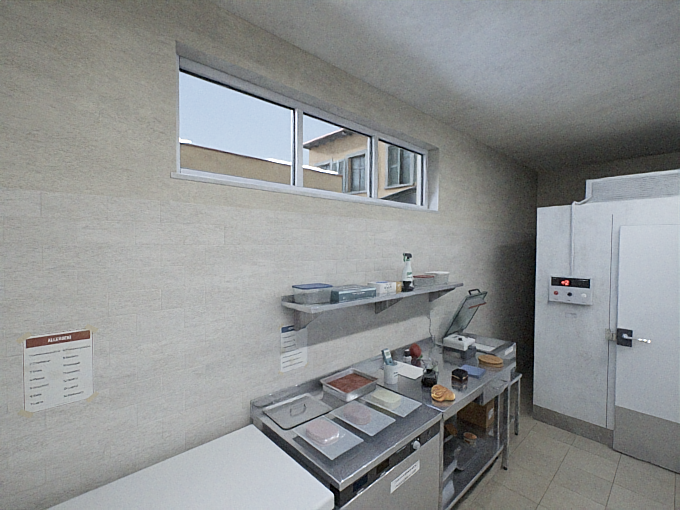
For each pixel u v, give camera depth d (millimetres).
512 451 2859
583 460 2745
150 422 1472
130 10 1380
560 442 2995
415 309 2927
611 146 3911
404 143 2943
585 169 4813
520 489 2415
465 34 1847
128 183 1391
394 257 2695
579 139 3660
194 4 1558
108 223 1346
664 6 1622
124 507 1171
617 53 2021
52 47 1214
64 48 1237
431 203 3206
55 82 1222
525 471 2607
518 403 3084
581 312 3079
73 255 1271
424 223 2994
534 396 3384
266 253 1862
